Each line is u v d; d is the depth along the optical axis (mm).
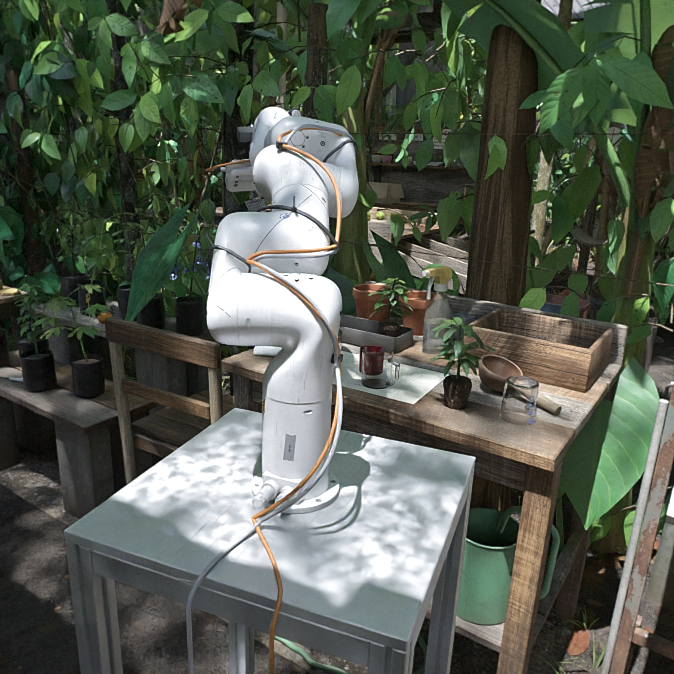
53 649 1591
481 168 1875
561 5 3548
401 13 1762
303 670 1560
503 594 1282
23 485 2329
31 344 2305
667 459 1281
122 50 2371
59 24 2616
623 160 1844
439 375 1431
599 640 1690
